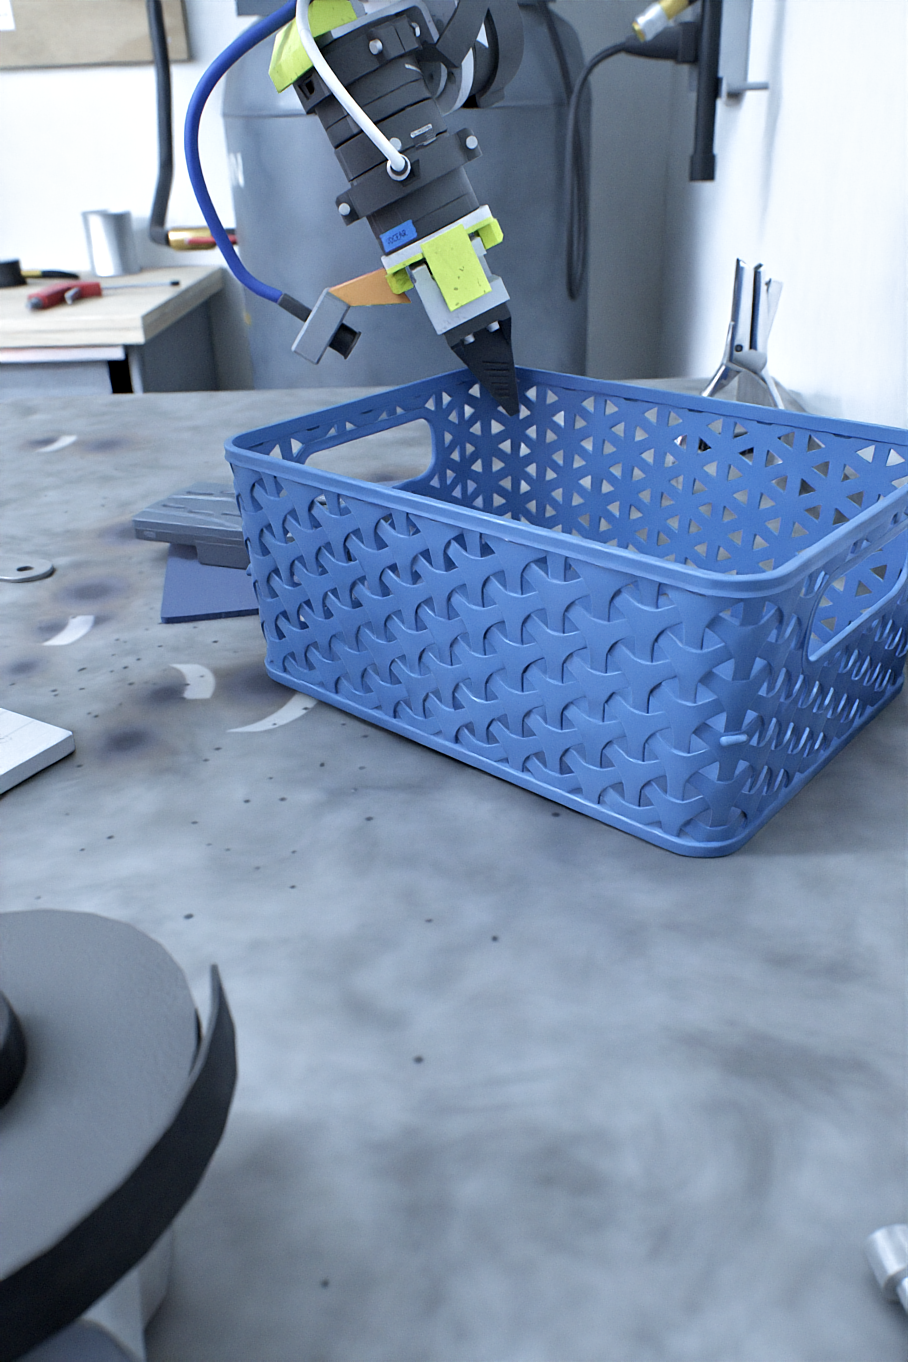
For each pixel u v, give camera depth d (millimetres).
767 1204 290
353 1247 284
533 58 1399
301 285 1493
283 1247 284
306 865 426
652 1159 304
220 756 500
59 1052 245
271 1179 303
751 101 1279
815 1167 300
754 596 362
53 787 482
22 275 1863
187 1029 247
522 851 429
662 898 401
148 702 547
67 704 549
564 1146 309
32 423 1046
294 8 546
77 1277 200
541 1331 263
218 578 676
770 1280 272
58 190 1986
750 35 1279
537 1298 270
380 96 550
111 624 632
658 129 1908
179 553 716
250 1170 305
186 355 1893
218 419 1034
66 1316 200
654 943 380
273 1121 320
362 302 599
